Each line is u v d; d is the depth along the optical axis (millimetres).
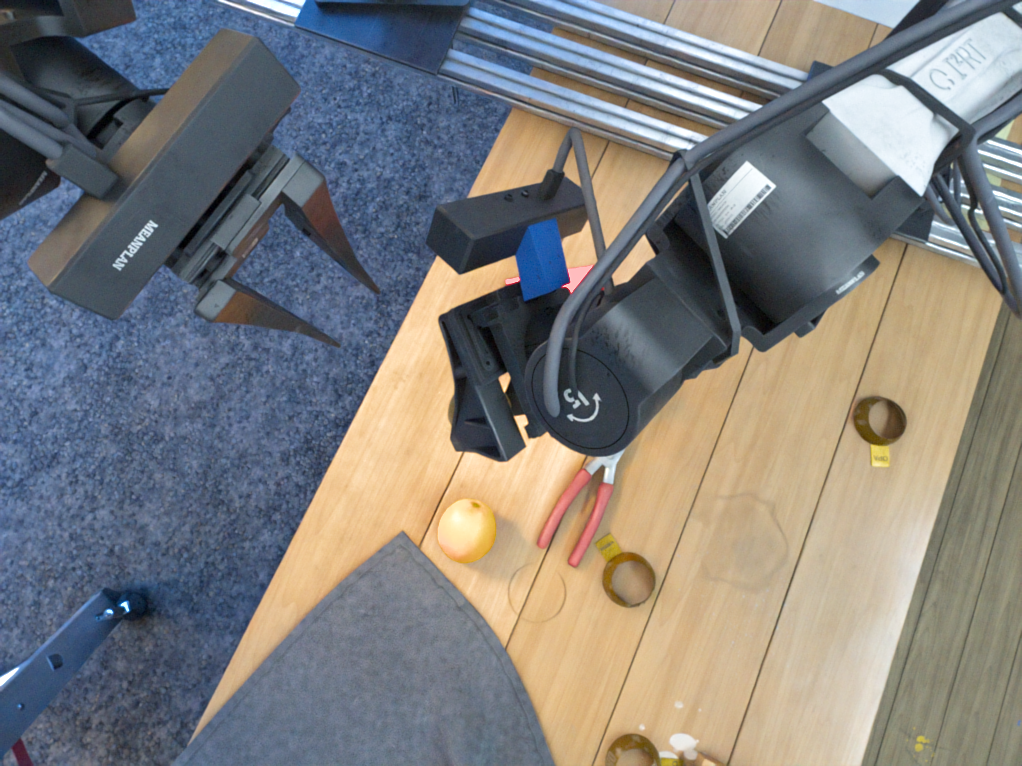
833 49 749
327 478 632
